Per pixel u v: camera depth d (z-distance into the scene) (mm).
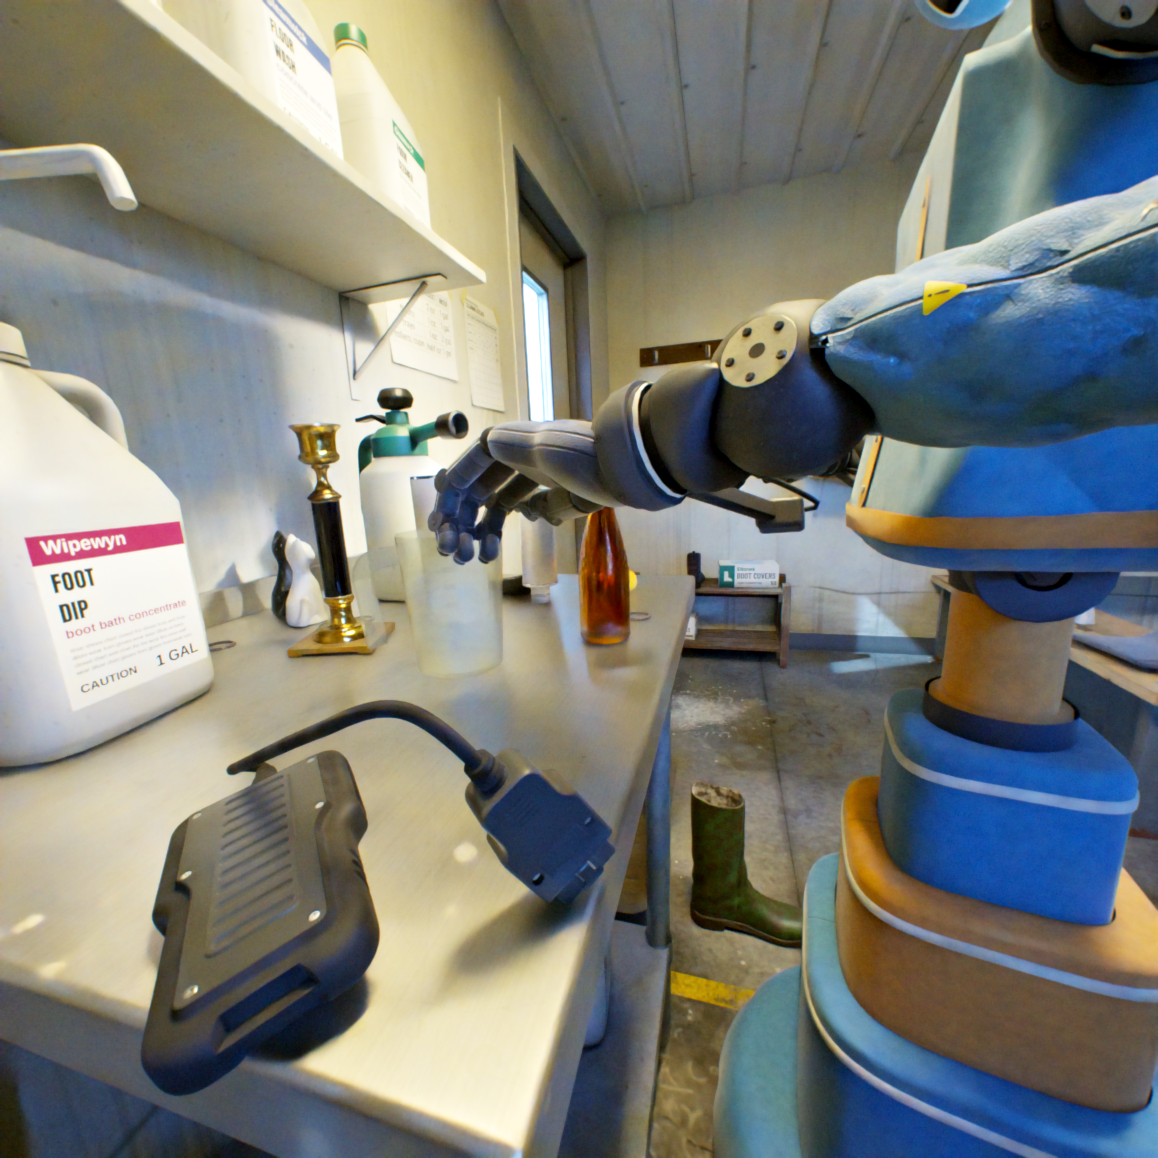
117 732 370
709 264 2735
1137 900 528
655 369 2930
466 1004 172
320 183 581
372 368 1007
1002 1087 519
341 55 741
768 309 208
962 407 168
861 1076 559
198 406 675
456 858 240
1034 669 511
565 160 2150
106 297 575
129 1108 617
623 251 2843
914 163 2404
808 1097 650
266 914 175
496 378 1546
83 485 353
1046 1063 508
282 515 809
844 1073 577
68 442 358
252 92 462
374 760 329
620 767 308
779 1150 692
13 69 416
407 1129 144
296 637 606
